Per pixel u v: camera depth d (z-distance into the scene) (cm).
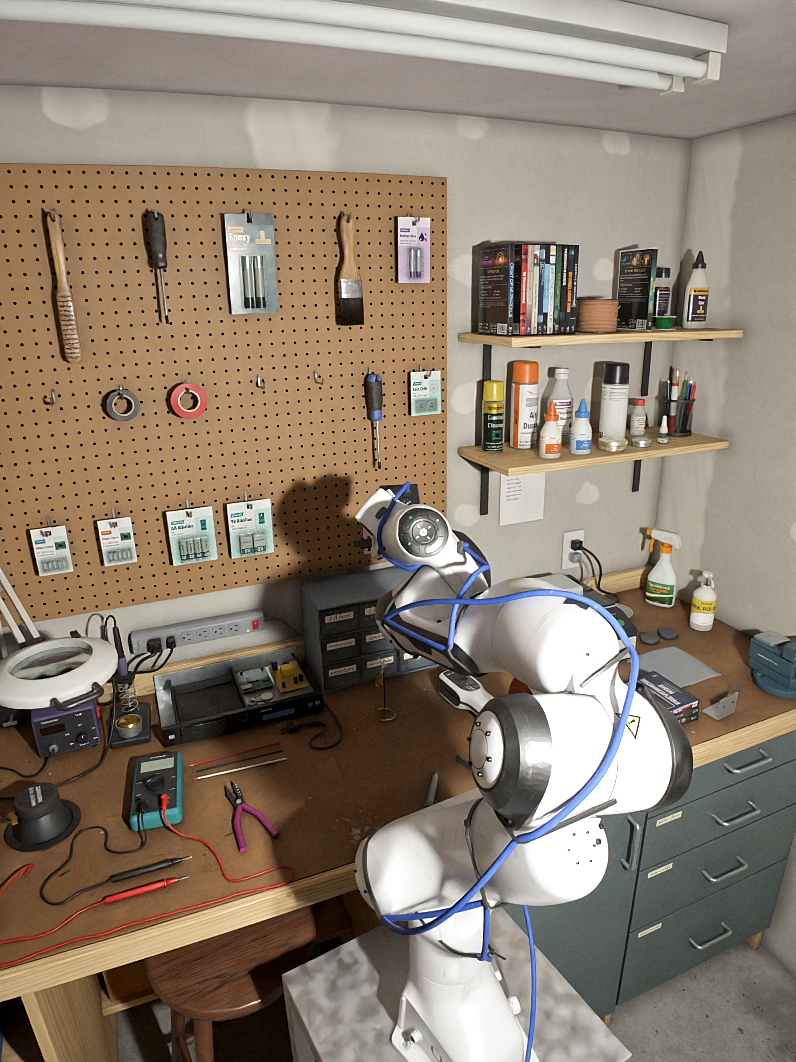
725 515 178.2
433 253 149.9
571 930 141.2
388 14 77.1
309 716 145.9
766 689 149.6
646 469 196.1
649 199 169.9
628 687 61.2
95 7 71.8
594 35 89.3
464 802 78.2
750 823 156.8
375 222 143.0
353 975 103.2
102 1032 145.1
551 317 146.8
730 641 172.6
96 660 102.1
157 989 115.8
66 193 119.8
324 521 159.1
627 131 160.7
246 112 129.2
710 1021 164.5
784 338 154.1
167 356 135.0
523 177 155.2
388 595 95.7
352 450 156.5
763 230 154.6
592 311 153.5
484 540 181.3
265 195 133.0
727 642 172.2
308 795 122.3
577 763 56.6
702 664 162.1
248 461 147.9
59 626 144.8
